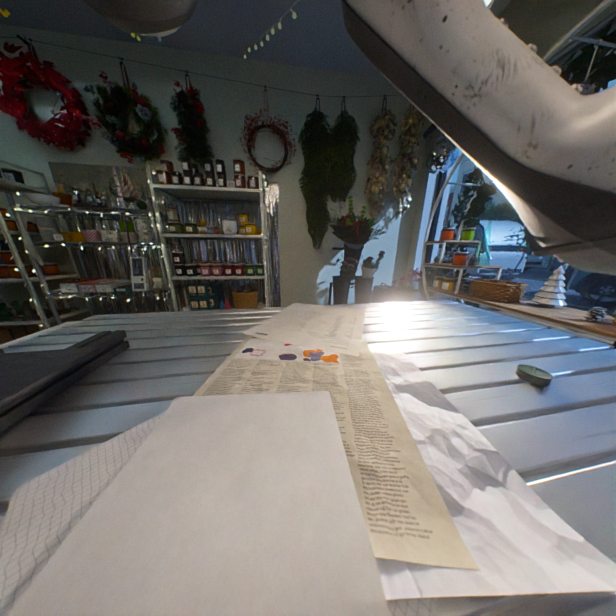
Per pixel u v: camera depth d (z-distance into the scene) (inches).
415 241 78.66
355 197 73.61
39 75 50.36
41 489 6.14
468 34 3.59
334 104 64.38
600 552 4.77
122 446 7.50
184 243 67.90
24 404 8.80
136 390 10.54
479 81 3.71
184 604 4.07
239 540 4.97
